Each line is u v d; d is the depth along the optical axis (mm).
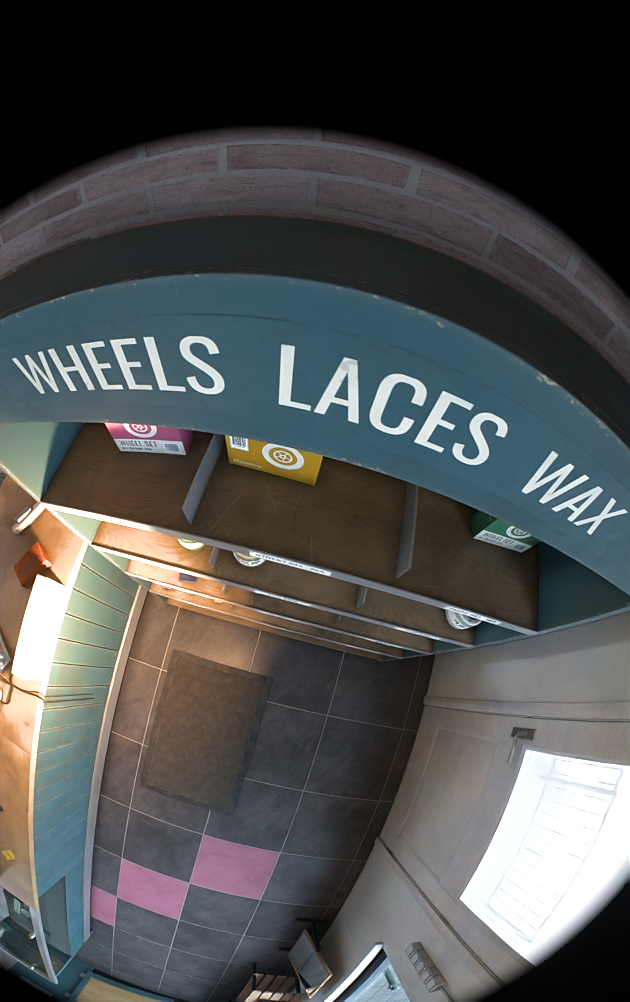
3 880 713
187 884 1571
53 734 1150
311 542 670
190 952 1341
